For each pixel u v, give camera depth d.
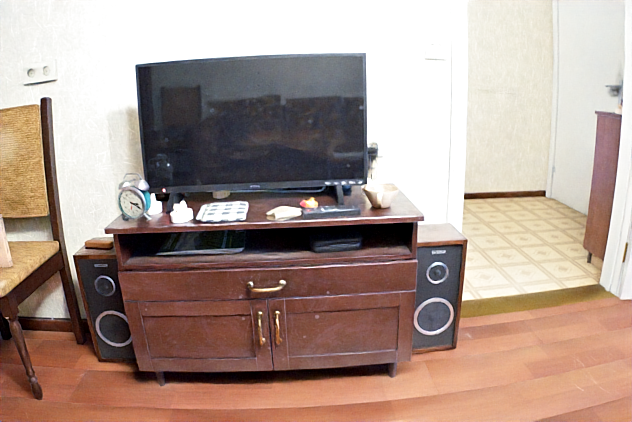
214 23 1.498
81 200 1.638
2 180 1.493
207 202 1.473
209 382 1.499
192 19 1.488
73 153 1.585
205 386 1.476
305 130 1.397
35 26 1.437
